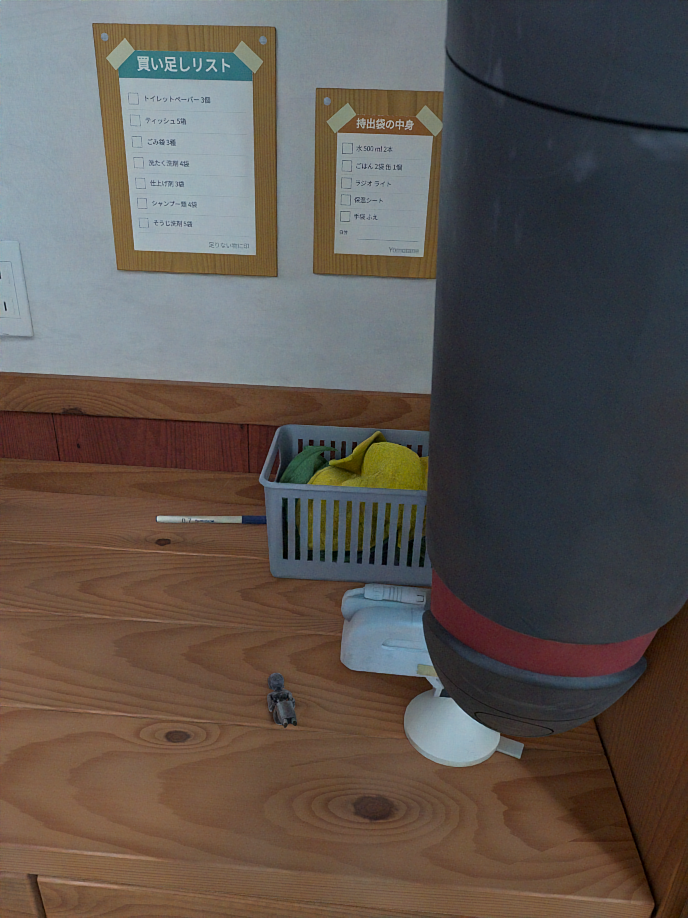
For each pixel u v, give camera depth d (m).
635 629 0.205
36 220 0.834
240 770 0.562
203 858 0.493
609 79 0.105
